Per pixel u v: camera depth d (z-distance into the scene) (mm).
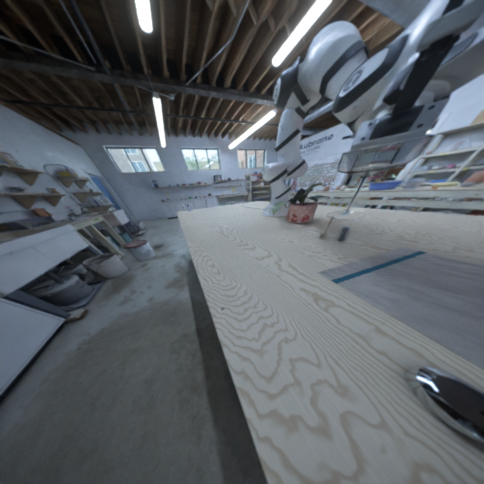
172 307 1070
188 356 738
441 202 1364
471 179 1506
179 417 539
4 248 801
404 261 287
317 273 275
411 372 122
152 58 1882
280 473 87
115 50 1741
